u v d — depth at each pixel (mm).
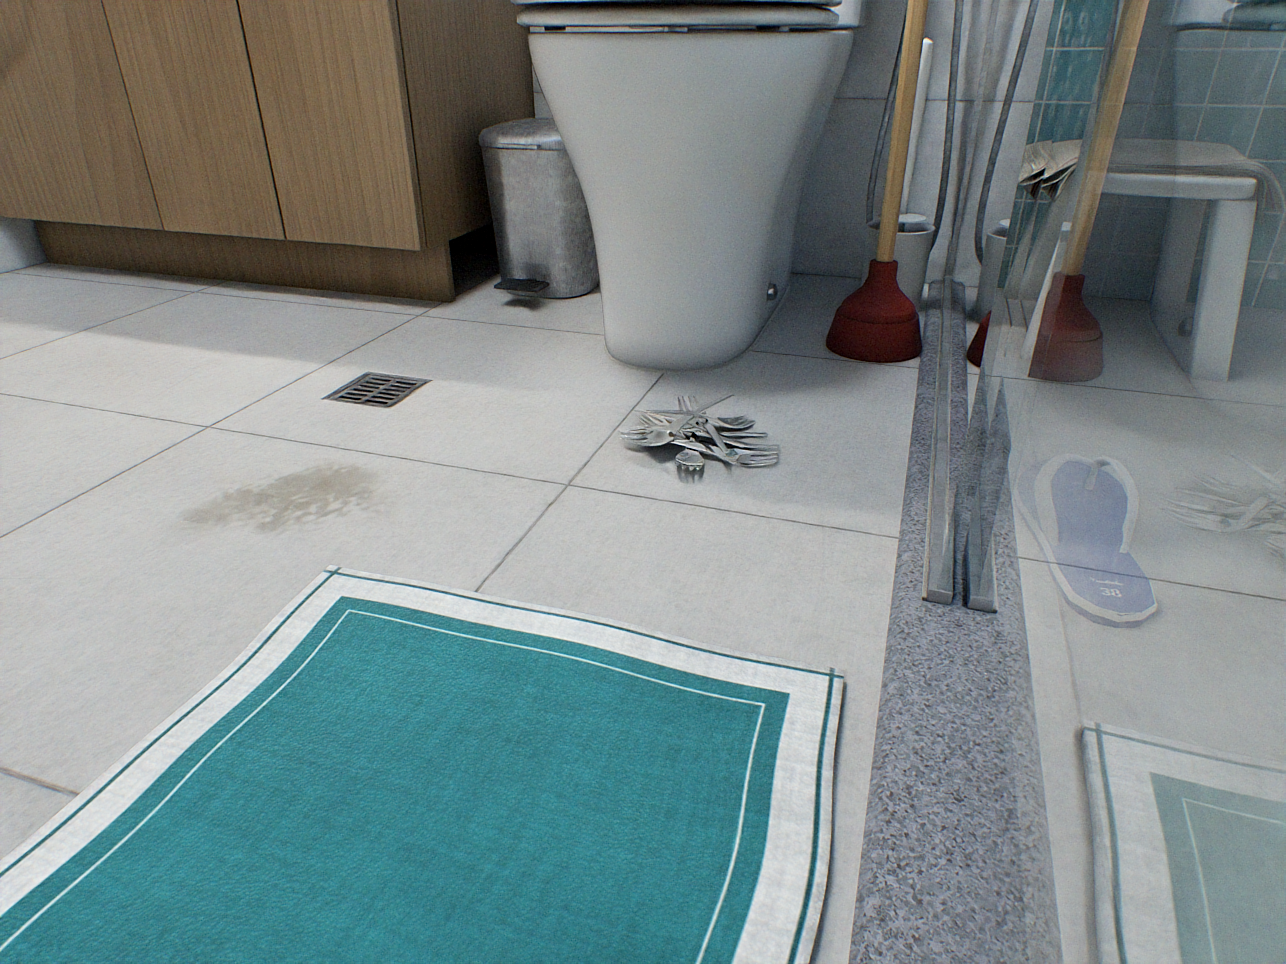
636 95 867
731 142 922
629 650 598
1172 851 463
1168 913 430
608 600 668
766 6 839
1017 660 603
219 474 861
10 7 1330
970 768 505
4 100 1418
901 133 1054
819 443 921
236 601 669
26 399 1038
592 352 1183
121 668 599
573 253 1380
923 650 601
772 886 433
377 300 1416
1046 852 463
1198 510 790
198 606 663
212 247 1507
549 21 850
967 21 1303
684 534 755
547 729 537
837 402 1022
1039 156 1212
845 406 1011
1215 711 558
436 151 1292
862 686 580
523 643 607
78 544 744
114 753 528
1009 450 904
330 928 418
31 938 412
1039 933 421
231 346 1211
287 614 636
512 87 1487
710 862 448
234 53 1242
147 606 663
